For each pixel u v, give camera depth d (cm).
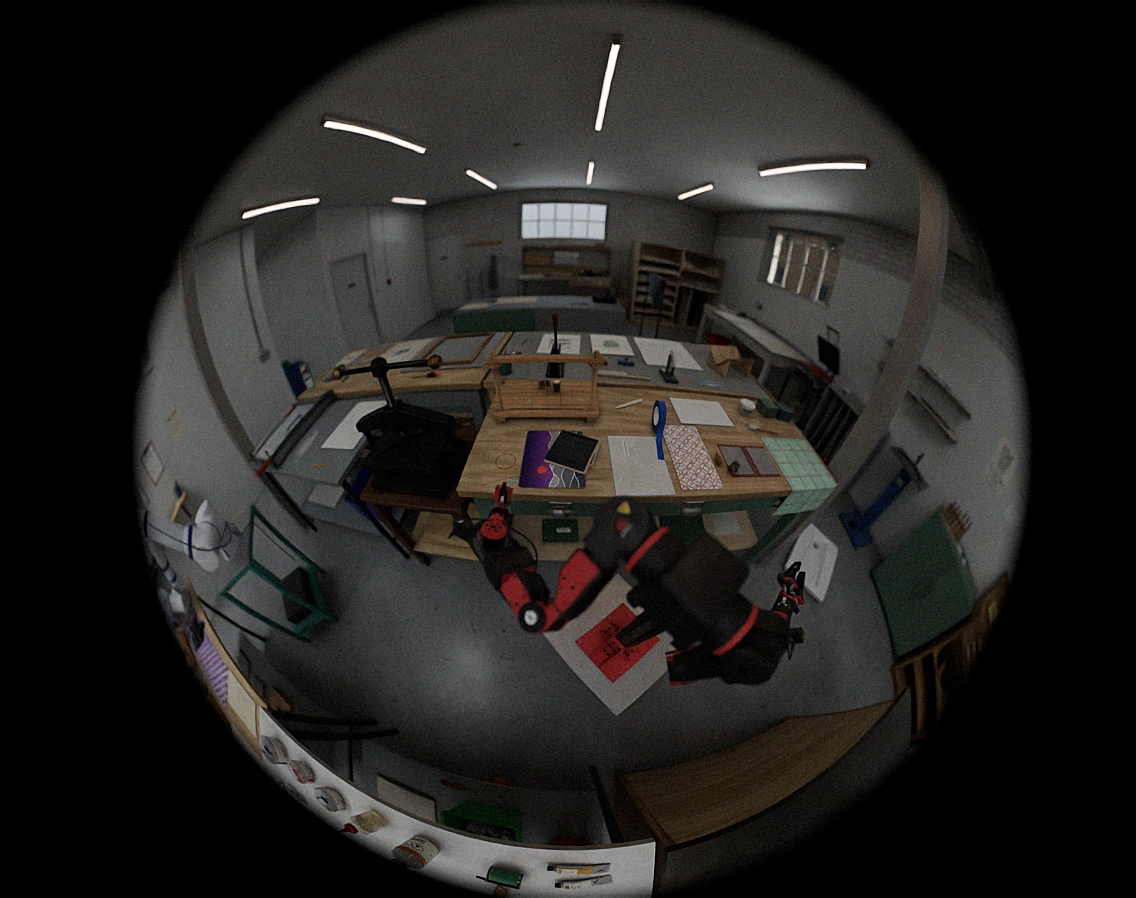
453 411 263.1
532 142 159.8
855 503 182.6
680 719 81.2
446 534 134.0
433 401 140.7
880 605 96.0
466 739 67.2
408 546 121.8
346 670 73.5
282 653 54.4
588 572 39.2
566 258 478.1
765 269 323.2
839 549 148.1
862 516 154.8
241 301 72.6
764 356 262.1
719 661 27.3
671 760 62.2
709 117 72.8
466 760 56.9
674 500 84.9
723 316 344.7
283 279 167.8
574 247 463.9
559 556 139.4
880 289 114.2
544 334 189.0
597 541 39.8
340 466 87.6
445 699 82.5
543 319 280.1
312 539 130.8
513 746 69.1
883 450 147.1
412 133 79.2
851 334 176.8
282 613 76.5
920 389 92.3
